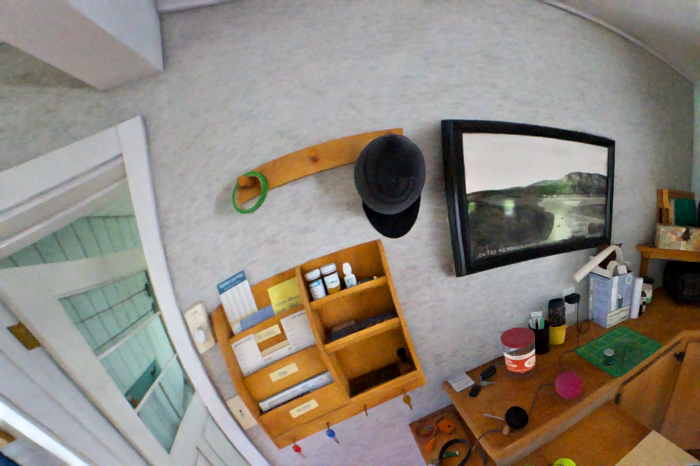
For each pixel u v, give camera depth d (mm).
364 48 277
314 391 492
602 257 988
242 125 172
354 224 513
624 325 1175
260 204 302
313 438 607
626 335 1096
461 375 897
